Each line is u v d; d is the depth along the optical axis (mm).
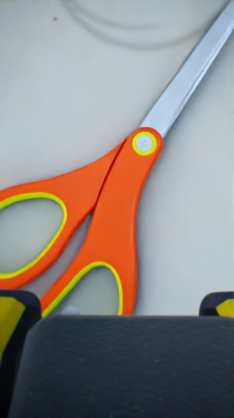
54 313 292
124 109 299
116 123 299
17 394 62
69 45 304
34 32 307
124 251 285
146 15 303
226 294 166
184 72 293
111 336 71
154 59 300
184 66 293
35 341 70
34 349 69
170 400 61
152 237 292
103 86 301
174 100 292
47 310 286
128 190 287
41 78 304
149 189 294
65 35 305
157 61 300
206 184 292
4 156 301
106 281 292
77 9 306
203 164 294
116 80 301
